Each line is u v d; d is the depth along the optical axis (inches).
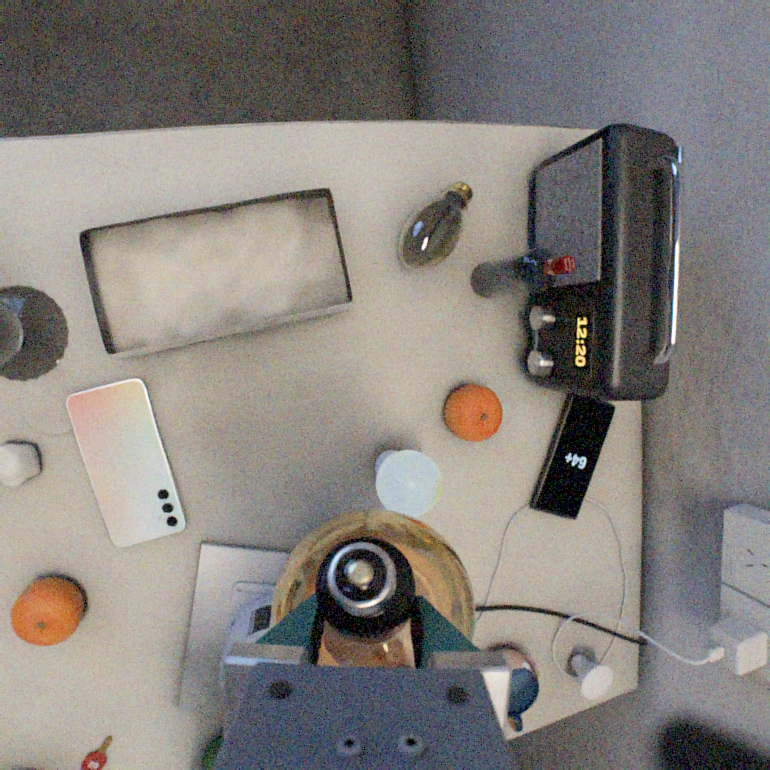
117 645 18.84
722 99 17.84
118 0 40.74
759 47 16.25
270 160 18.64
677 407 22.70
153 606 19.10
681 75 19.37
